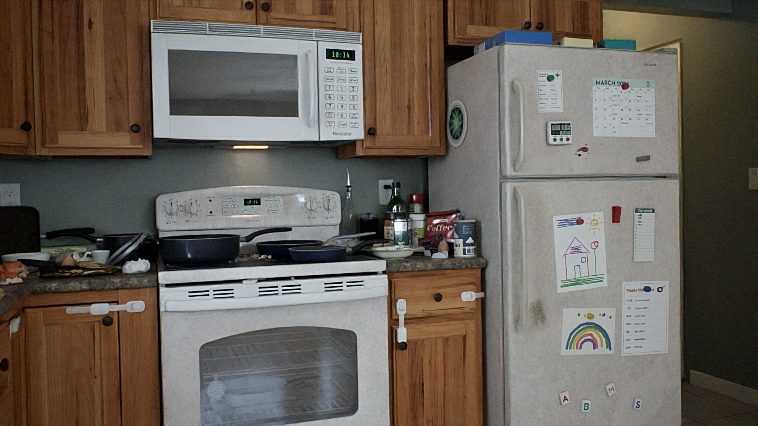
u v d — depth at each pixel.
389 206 3.051
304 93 2.474
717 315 3.814
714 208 3.815
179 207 2.666
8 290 1.835
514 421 2.396
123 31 2.385
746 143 3.600
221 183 2.812
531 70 2.397
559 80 2.434
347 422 2.304
